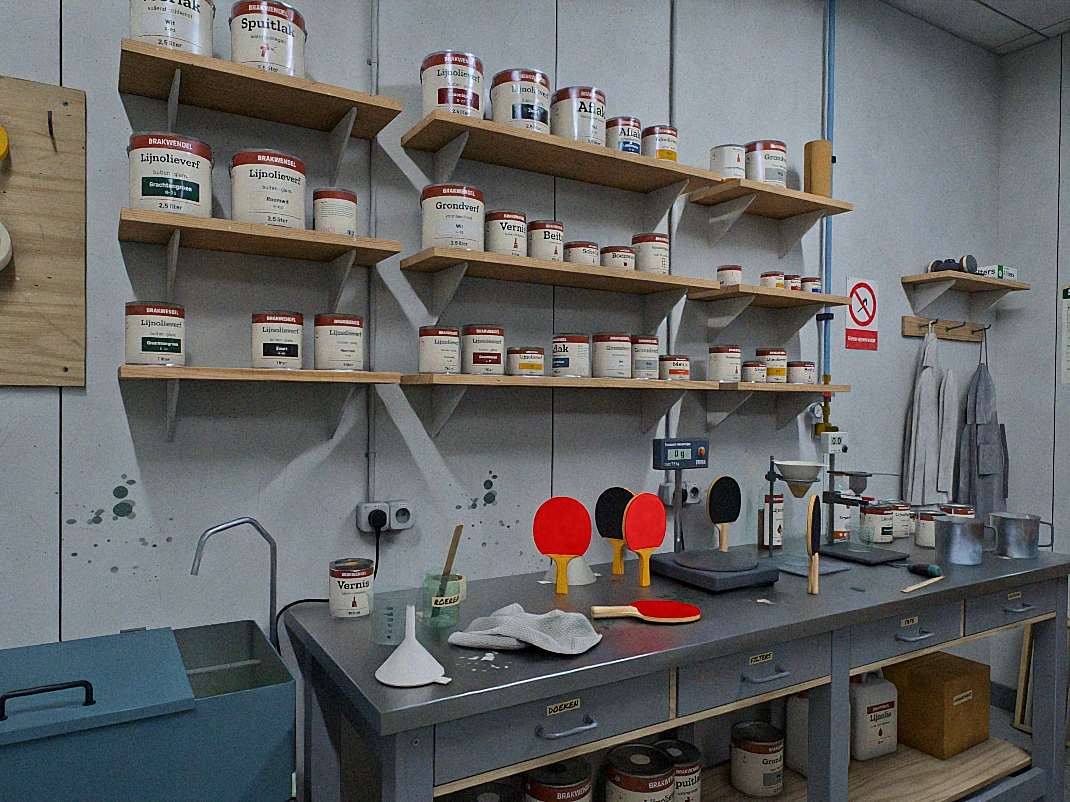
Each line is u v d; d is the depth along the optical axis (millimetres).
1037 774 2387
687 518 2452
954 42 3204
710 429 2474
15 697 1248
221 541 1710
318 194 1680
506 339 2088
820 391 2438
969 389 3196
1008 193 3369
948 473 3011
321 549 1829
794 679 1741
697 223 2453
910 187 3058
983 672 2560
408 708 1198
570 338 1970
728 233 2527
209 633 1678
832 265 2811
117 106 1588
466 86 1795
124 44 1393
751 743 2198
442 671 1335
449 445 2003
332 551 1843
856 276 2886
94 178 1569
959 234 3248
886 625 1921
